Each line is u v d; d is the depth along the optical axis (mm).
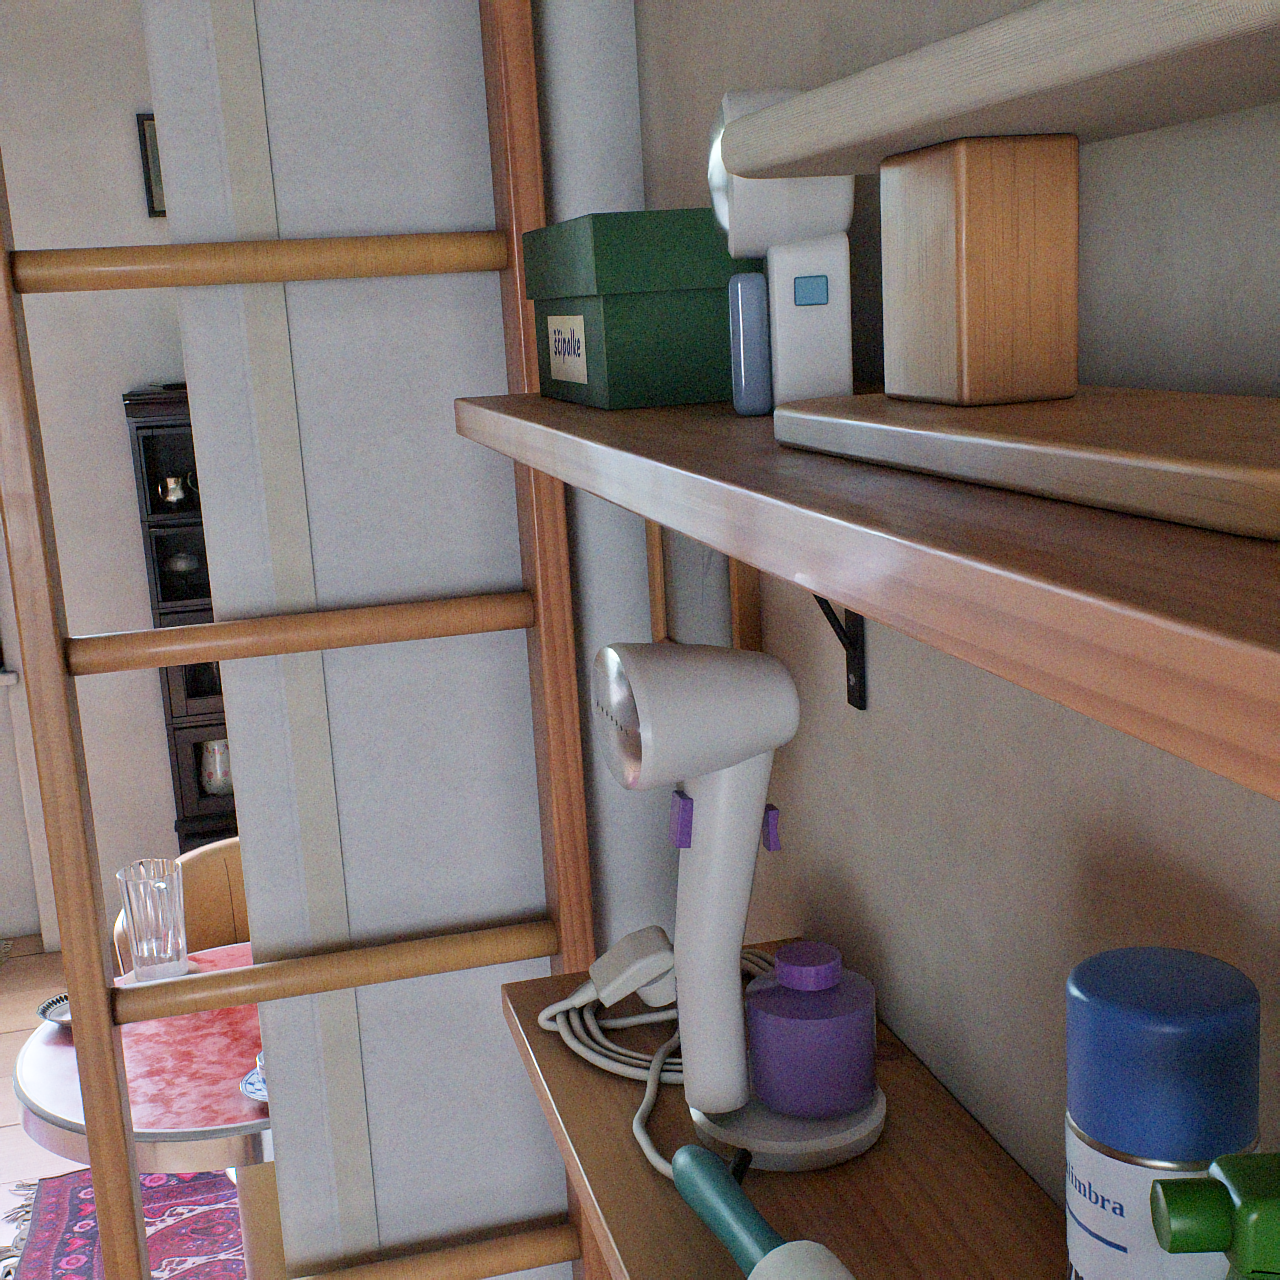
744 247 668
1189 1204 379
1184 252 586
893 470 455
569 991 1029
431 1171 1400
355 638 1239
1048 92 369
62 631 1188
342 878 1329
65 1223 3421
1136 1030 480
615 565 1340
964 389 482
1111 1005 487
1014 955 783
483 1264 1365
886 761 915
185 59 1186
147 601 4810
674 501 506
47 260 1135
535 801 1361
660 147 1229
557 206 1273
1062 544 313
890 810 918
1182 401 457
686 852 802
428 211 1249
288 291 1234
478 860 1358
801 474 459
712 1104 821
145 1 1177
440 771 1335
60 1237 3370
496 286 1272
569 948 1309
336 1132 1369
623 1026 969
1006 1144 816
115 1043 1246
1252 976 593
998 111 403
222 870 3692
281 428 1249
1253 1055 488
